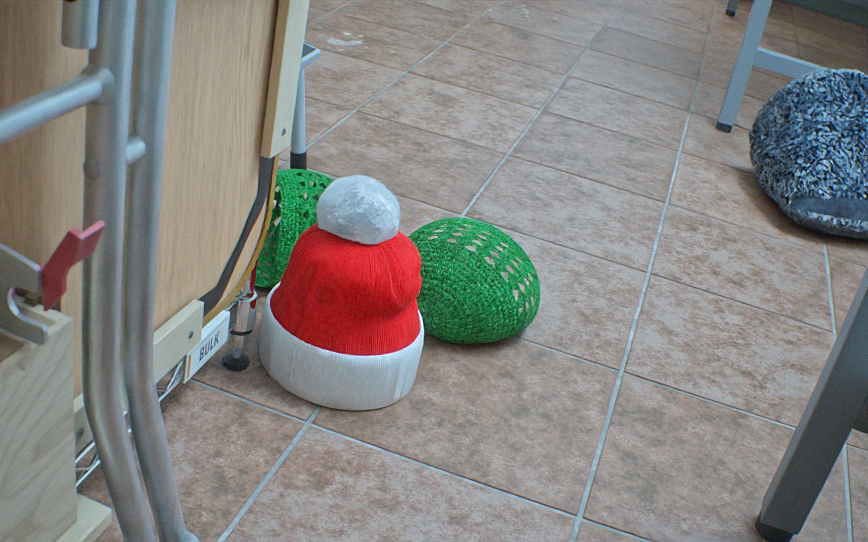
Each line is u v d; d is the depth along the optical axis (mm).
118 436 682
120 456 696
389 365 1181
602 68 2681
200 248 847
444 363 1323
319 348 1164
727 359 1463
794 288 1717
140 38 573
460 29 2752
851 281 1791
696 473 1210
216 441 1106
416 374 1289
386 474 1111
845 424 1029
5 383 539
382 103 2125
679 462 1224
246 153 873
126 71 549
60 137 604
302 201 1378
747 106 2651
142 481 1027
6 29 521
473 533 1054
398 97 2175
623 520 1112
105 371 641
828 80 1991
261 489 1056
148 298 663
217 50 761
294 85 892
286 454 1113
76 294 680
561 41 2853
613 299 1559
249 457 1093
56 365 585
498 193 1827
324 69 2252
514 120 2182
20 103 487
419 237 1380
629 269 1659
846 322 1013
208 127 790
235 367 1220
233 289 942
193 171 790
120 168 577
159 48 578
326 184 1421
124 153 576
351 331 1158
